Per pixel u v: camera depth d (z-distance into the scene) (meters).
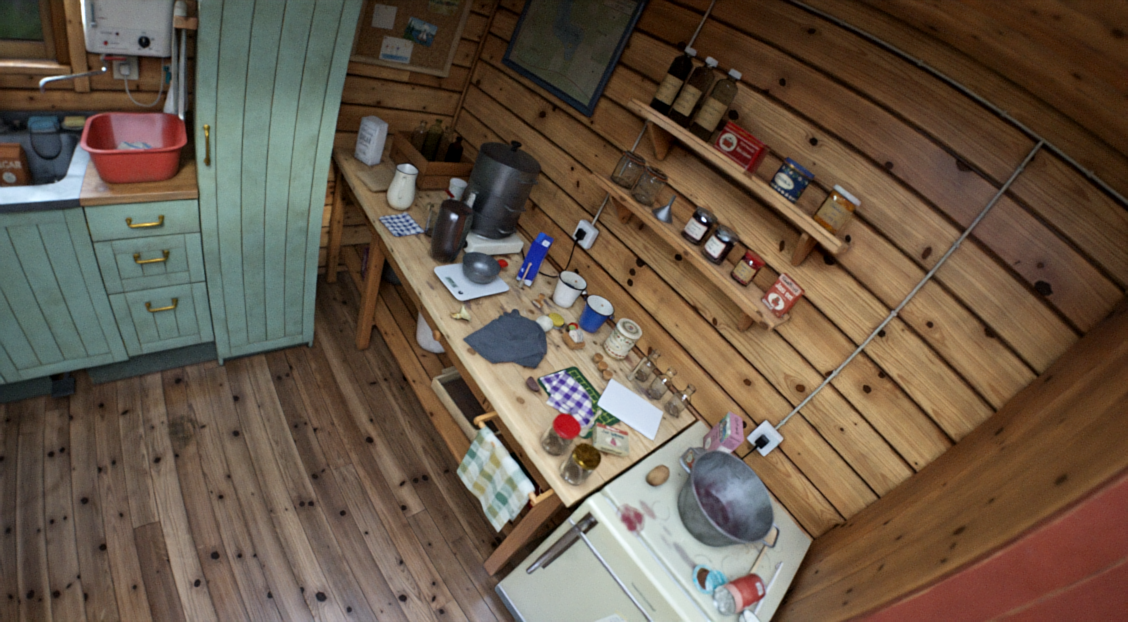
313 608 1.169
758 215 1.222
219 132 1.041
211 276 1.327
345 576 1.295
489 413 1.213
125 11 0.841
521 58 1.758
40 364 1.016
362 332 1.983
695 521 0.989
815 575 0.985
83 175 0.900
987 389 0.852
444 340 1.409
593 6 1.447
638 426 1.325
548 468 1.077
